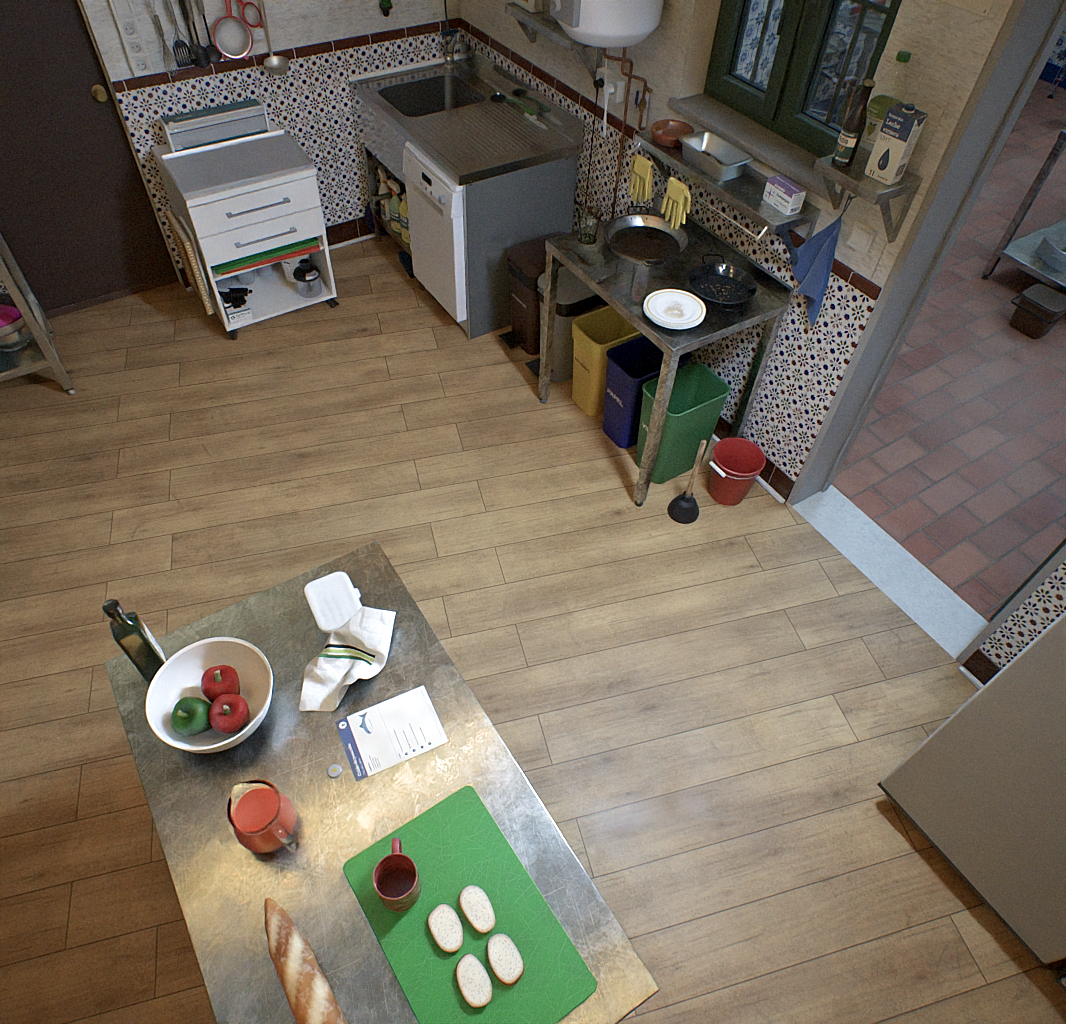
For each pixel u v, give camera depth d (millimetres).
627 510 3234
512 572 3014
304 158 3513
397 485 3288
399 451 3417
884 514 3259
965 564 3099
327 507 3199
